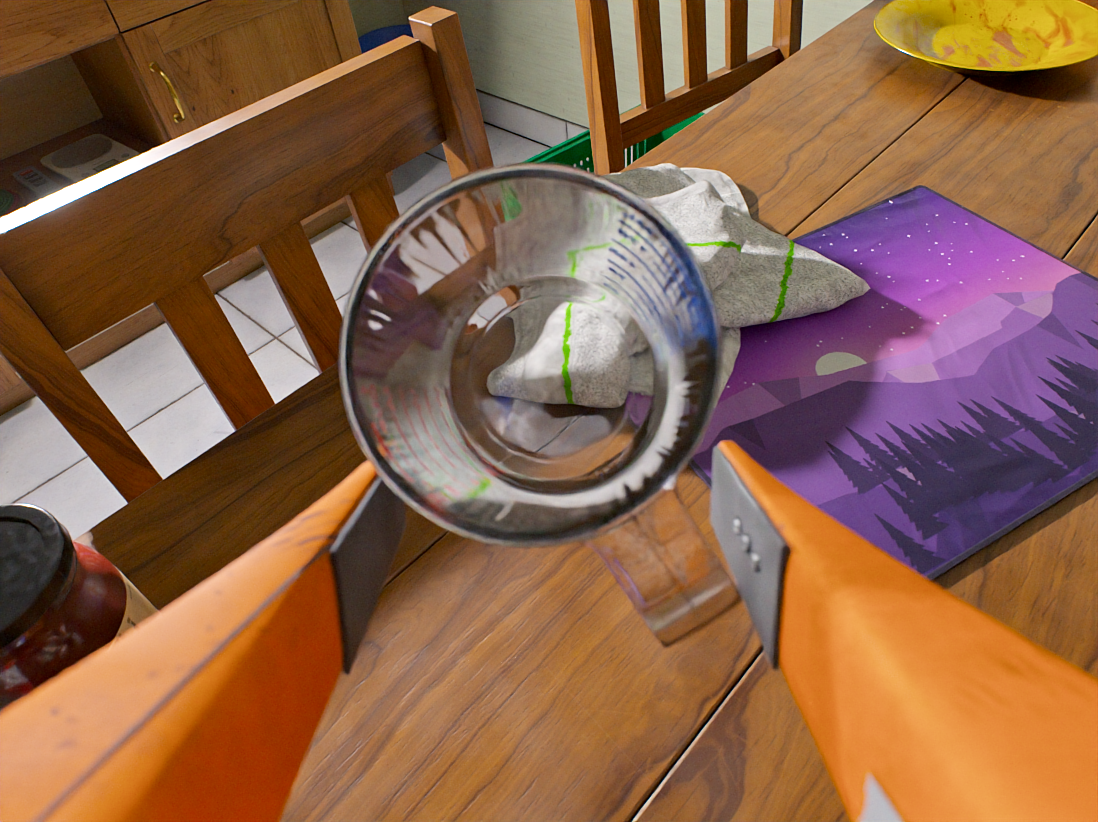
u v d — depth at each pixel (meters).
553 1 1.941
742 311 0.516
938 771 0.070
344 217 2.103
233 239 0.572
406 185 2.205
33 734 0.072
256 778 0.085
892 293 0.552
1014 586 0.391
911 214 0.616
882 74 0.795
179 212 0.537
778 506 0.124
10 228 0.469
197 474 0.496
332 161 0.606
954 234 0.593
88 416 0.525
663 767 0.346
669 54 1.790
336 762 0.361
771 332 0.535
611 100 1.035
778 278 0.545
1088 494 0.424
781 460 0.457
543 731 0.362
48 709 0.076
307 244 0.622
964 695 0.075
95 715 0.075
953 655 0.082
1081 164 0.648
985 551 0.406
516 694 0.376
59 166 1.657
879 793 0.081
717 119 0.761
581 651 0.388
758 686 0.368
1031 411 0.465
